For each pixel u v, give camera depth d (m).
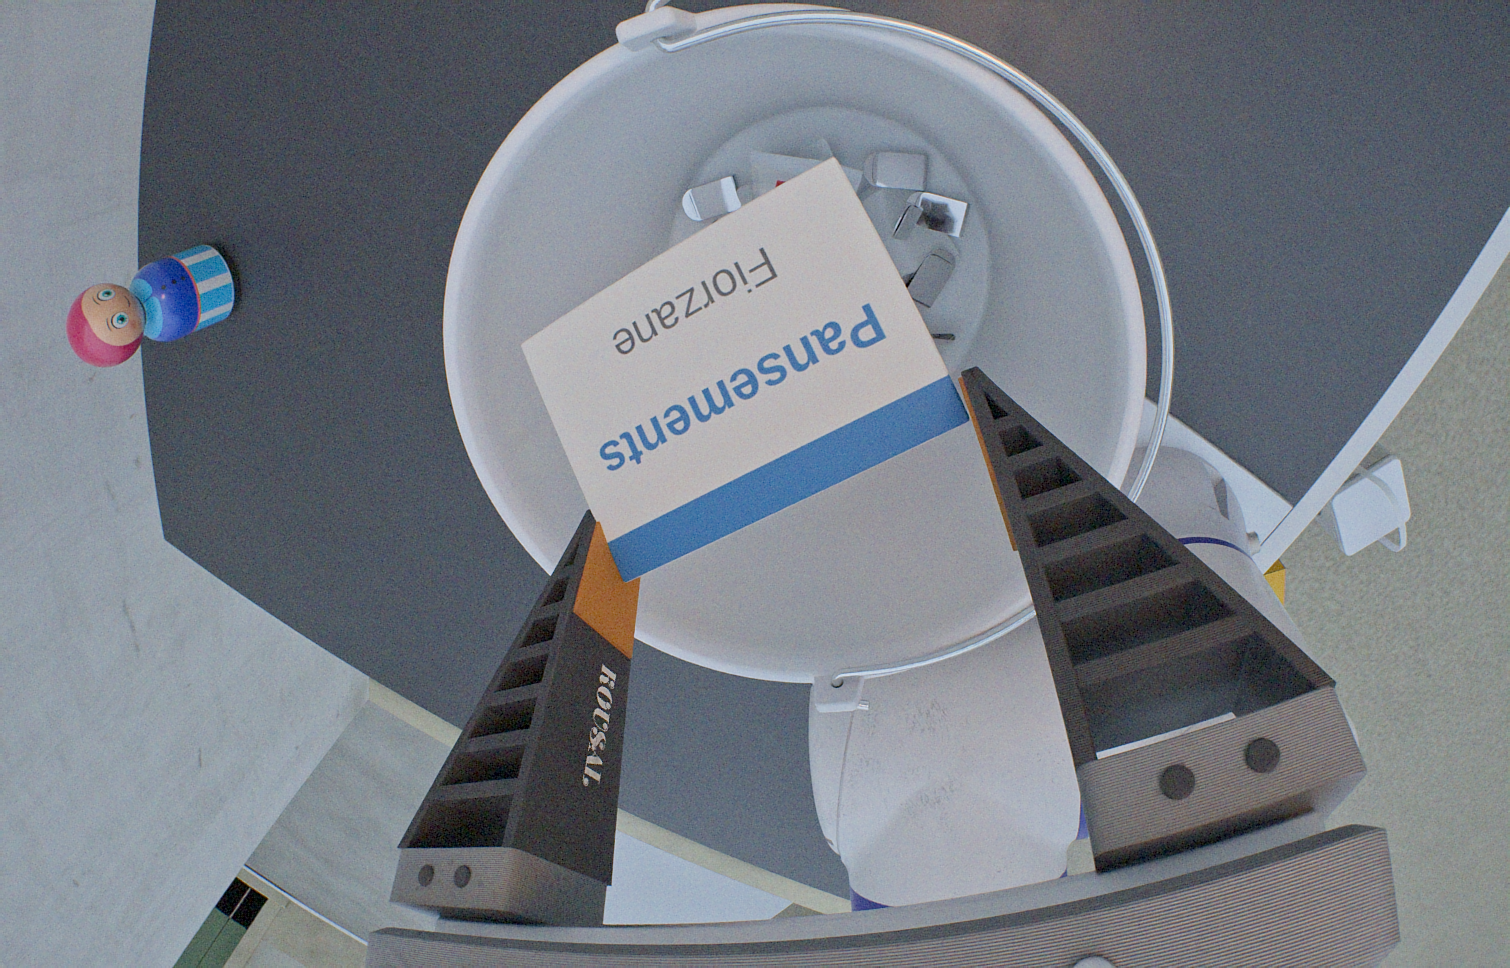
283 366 0.664
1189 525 0.449
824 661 0.350
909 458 0.486
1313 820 0.065
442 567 0.764
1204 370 0.488
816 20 0.194
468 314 0.289
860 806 0.396
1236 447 0.512
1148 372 0.501
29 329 0.553
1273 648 0.074
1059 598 0.109
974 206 0.463
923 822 0.379
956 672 0.406
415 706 2.397
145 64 0.539
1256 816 0.066
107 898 1.021
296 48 0.478
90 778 0.914
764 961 0.074
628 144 0.330
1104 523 0.110
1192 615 0.093
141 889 1.161
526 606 0.766
